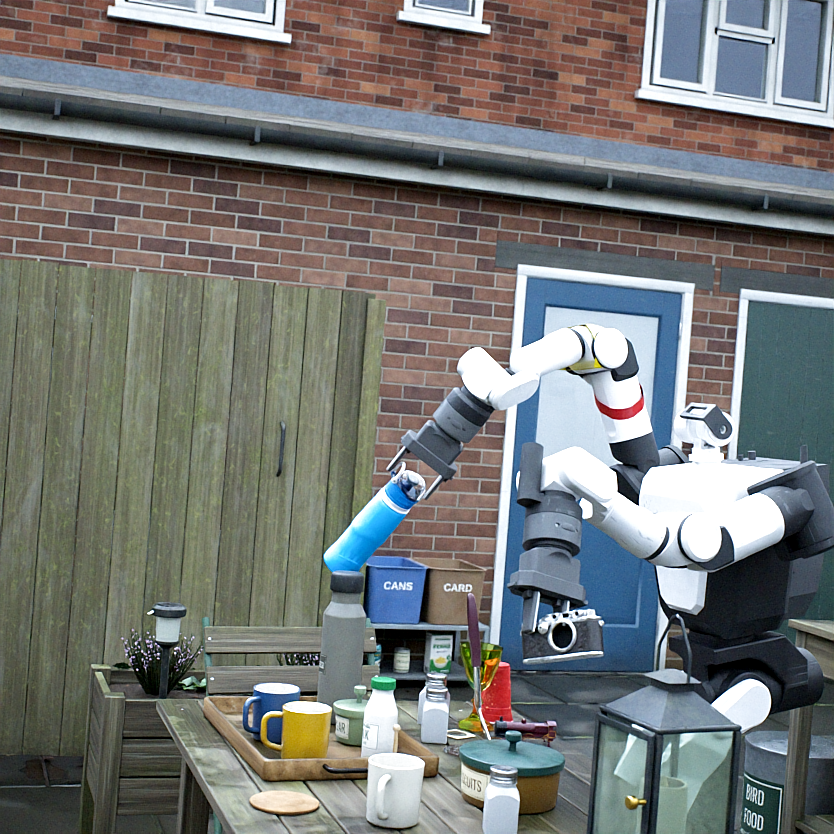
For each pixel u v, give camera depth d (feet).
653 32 35.813
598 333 8.806
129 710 10.892
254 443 15.694
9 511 15.123
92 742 11.584
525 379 8.456
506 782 6.425
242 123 20.984
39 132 20.226
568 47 34.976
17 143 20.578
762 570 8.138
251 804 6.636
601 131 35.318
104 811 10.834
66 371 15.224
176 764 11.017
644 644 23.987
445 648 21.699
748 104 36.536
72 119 20.363
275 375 15.734
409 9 33.621
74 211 20.867
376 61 33.455
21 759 15.765
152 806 10.968
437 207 22.623
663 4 35.644
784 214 24.066
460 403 8.474
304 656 11.830
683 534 7.156
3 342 15.073
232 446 15.640
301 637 10.502
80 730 15.339
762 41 36.623
